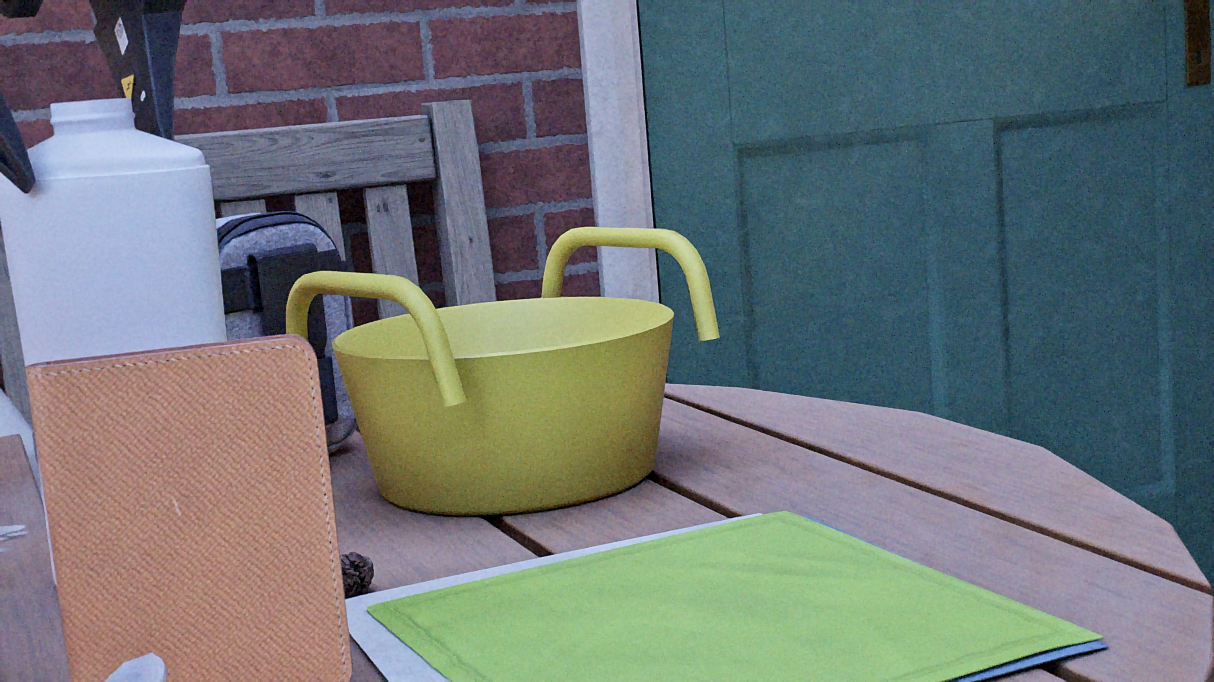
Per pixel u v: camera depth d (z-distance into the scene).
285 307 0.733
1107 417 2.200
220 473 0.451
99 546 0.445
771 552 0.559
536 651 0.480
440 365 0.604
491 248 1.785
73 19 1.574
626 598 0.522
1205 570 2.299
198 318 0.554
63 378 0.436
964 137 2.035
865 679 0.439
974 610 0.486
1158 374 2.230
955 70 2.017
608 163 1.814
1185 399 2.244
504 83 1.768
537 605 0.522
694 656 0.466
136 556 0.448
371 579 0.559
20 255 0.565
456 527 0.637
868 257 2.006
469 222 1.689
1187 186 2.199
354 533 0.639
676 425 0.788
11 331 1.521
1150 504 2.241
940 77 2.009
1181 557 0.533
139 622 0.451
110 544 0.445
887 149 1.999
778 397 0.835
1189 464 2.262
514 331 0.766
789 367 1.977
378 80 1.709
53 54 1.570
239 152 1.597
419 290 0.611
